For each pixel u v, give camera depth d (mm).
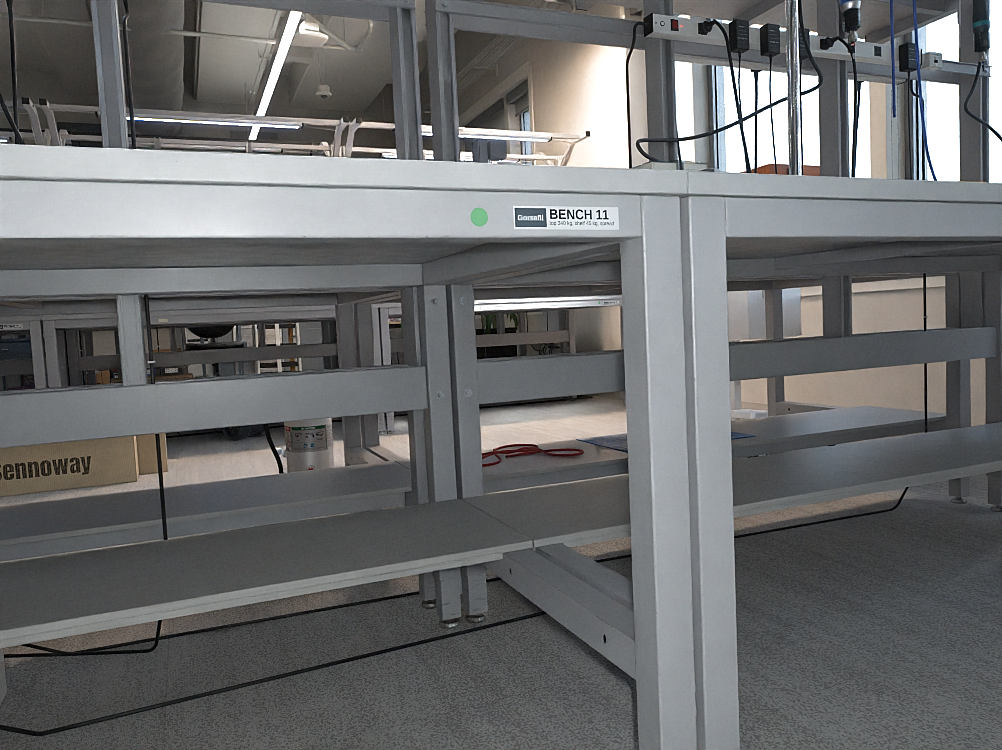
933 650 1453
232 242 709
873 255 1690
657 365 854
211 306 2351
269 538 1407
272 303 2421
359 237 720
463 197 757
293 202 694
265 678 1454
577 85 6443
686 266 874
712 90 5119
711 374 883
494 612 1751
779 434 2304
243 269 1468
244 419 1493
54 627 1037
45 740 1280
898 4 2332
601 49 6052
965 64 2288
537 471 1940
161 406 1434
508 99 7827
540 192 791
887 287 3752
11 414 1341
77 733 1298
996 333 2337
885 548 2076
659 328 852
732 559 907
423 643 1594
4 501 3282
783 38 1962
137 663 1568
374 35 7872
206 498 1784
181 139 5597
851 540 2161
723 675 910
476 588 1690
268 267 1486
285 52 6142
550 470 1955
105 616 1061
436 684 1413
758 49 1969
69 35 7496
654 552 865
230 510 1655
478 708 1317
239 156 668
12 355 7158
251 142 5253
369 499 1835
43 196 618
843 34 2109
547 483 2020
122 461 3566
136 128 9389
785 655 1462
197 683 1464
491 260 1251
